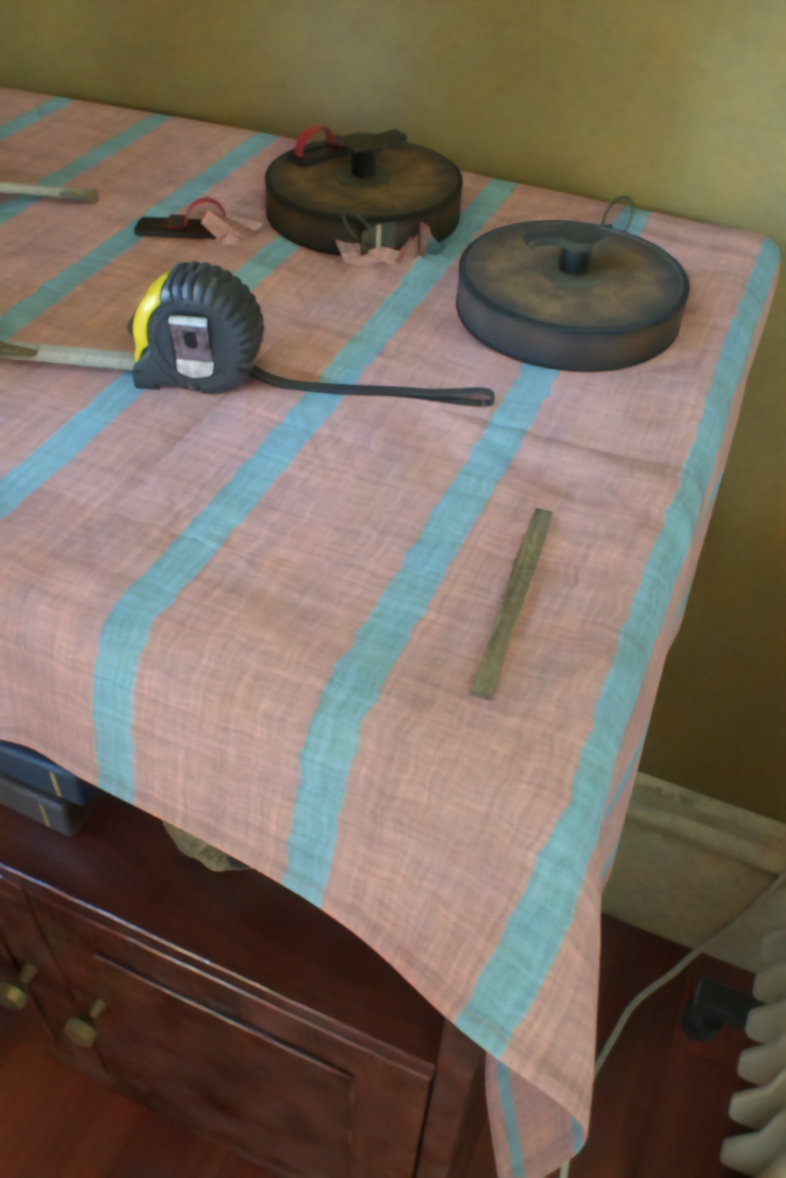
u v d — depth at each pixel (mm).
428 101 628
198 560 370
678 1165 931
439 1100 554
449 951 303
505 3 571
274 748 331
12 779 609
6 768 602
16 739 393
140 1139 938
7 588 358
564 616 353
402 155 591
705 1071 994
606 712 322
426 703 323
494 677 330
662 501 397
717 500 730
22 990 701
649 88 569
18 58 729
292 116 672
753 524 730
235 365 432
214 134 664
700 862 984
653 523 387
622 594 359
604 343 457
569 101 593
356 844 329
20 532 376
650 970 1069
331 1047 569
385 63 623
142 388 449
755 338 527
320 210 535
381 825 322
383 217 529
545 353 463
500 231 521
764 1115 837
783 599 762
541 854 298
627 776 414
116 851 612
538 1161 367
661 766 943
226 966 563
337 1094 608
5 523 380
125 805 635
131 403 442
